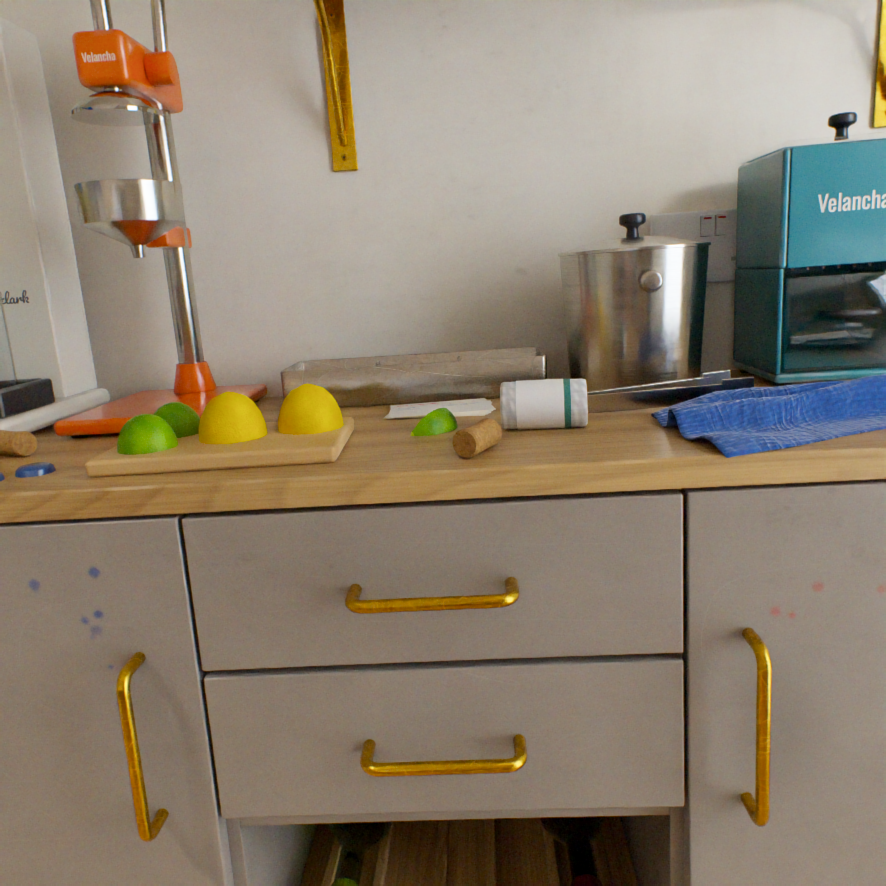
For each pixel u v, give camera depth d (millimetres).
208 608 601
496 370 853
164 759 631
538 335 979
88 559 596
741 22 893
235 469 612
